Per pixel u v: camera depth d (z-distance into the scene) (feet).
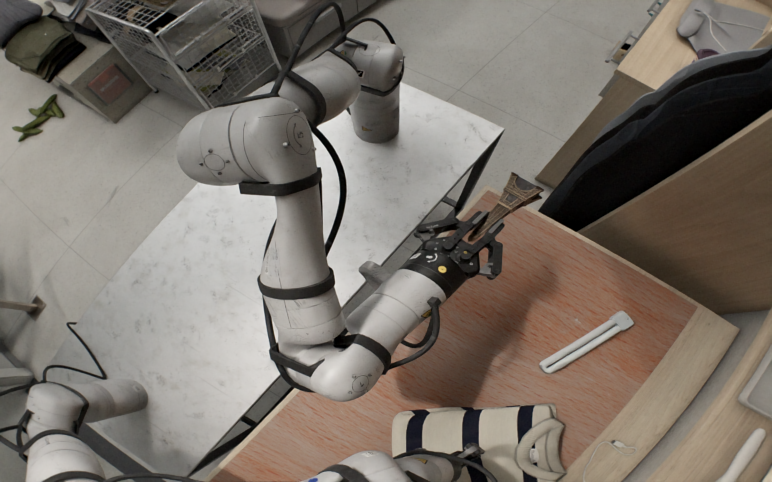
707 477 1.735
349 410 2.875
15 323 5.600
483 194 3.274
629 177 2.783
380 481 1.487
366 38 6.822
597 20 7.002
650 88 3.336
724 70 1.848
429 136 3.398
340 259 3.155
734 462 1.674
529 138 6.328
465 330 3.017
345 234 3.201
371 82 2.483
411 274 1.935
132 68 5.858
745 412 1.825
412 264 1.987
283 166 1.315
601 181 3.059
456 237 2.137
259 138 1.259
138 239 5.958
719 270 2.821
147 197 6.121
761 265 2.412
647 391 2.885
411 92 3.504
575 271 3.117
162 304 3.069
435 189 3.286
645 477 2.527
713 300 3.298
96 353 2.962
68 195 6.149
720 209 2.224
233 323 3.038
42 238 5.967
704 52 3.002
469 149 3.369
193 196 3.283
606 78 6.635
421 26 6.892
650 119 2.389
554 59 6.721
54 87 6.747
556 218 3.999
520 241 3.175
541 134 6.346
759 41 2.203
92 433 5.183
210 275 3.126
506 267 3.128
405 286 1.892
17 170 6.294
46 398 1.863
